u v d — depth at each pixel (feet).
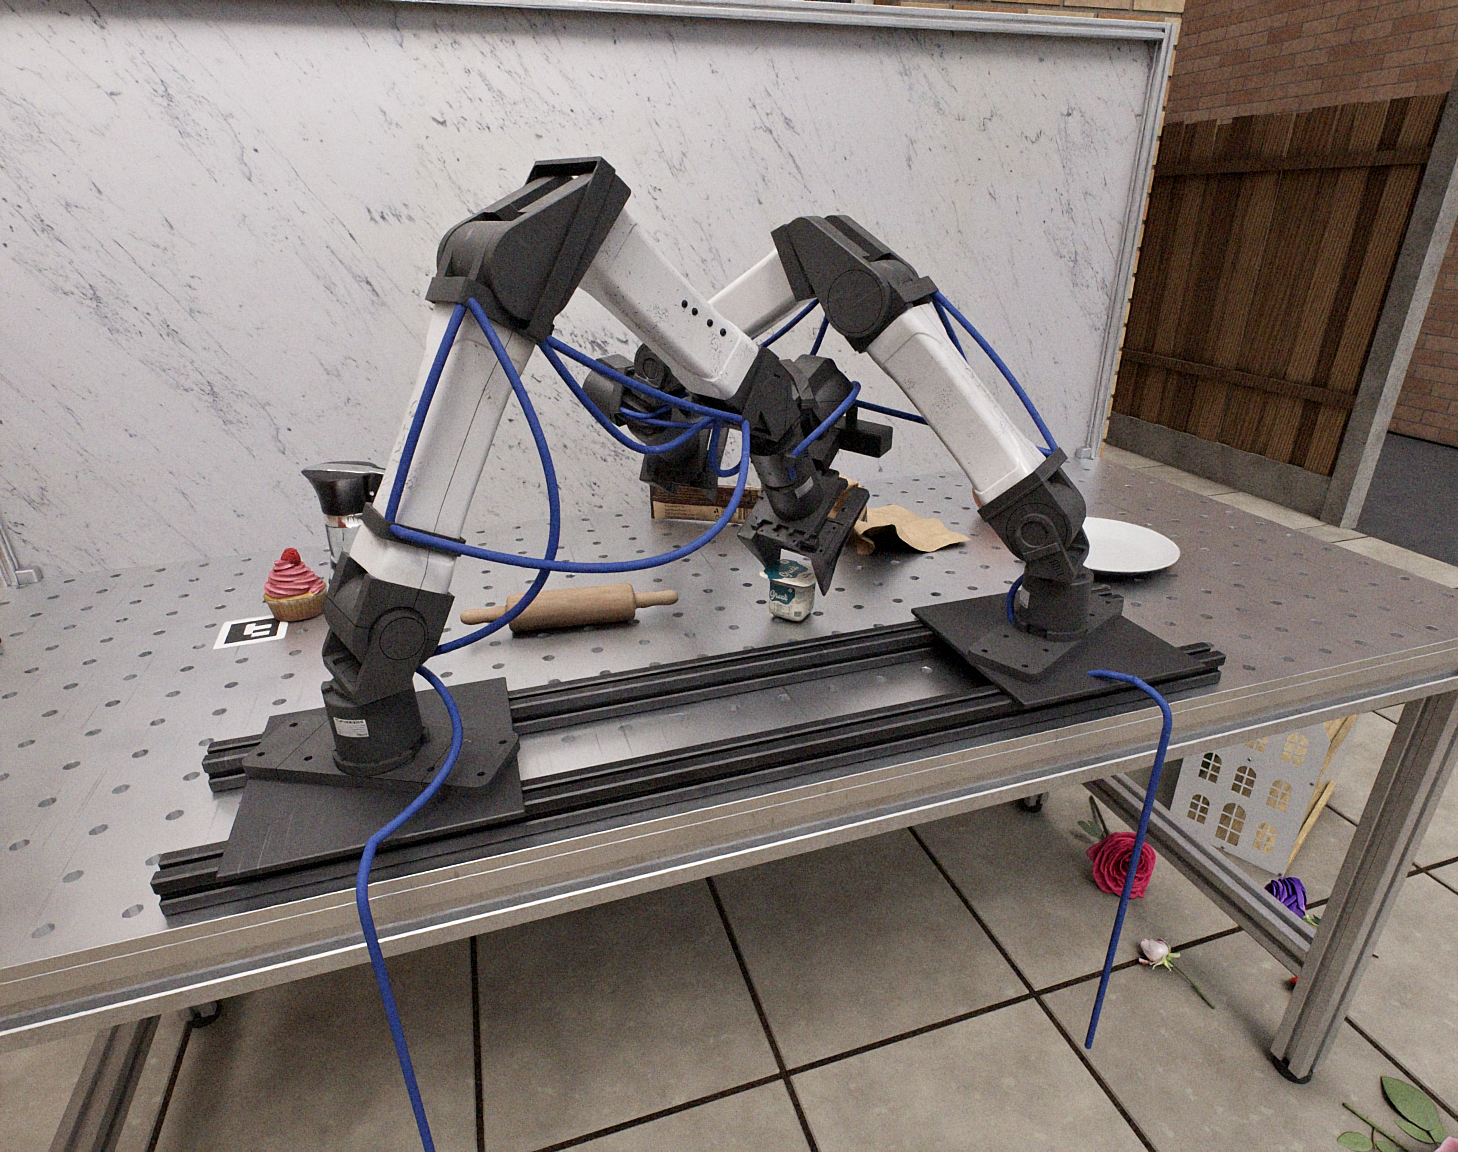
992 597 2.922
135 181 3.068
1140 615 3.045
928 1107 3.968
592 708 2.451
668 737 2.382
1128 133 4.236
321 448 3.632
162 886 1.765
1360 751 6.475
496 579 3.415
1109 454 14.147
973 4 7.022
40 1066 4.215
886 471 4.587
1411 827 3.361
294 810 1.928
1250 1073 4.103
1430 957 4.715
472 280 1.735
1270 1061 4.159
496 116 3.344
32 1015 1.815
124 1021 1.858
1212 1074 4.101
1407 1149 3.752
